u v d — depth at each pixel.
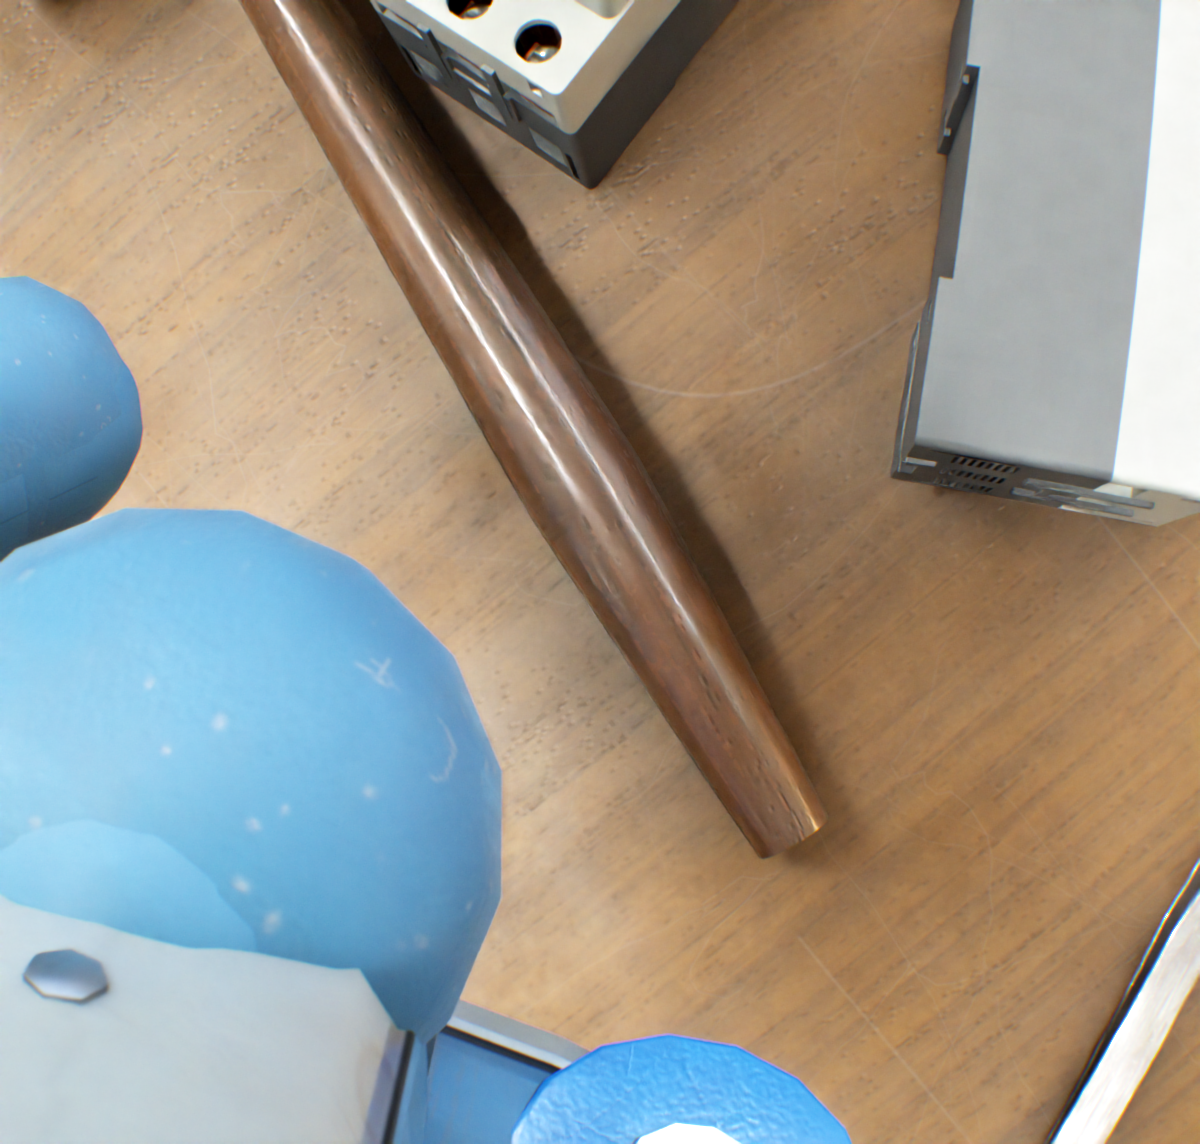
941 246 0.257
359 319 0.282
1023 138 0.225
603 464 0.253
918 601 0.268
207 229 0.287
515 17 0.230
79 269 0.290
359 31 0.264
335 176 0.284
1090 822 0.263
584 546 0.253
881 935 0.266
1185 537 0.263
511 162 0.280
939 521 0.268
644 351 0.276
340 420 0.282
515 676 0.276
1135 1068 0.253
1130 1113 0.259
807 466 0.272
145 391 0.287
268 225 0.285
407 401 0.280
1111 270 0.223
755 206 0.275
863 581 0.269
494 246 0.259
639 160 0.278
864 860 0.267
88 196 0.290
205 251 0.287
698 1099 0.067
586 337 0.277
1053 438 0.223
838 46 0.275
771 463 0.272
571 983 0.272
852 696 0.269
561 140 0.255
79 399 0.102
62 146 0.292
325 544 0.281
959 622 0.267
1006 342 0.224
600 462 0.252
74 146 0.291
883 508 0.270
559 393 0.253
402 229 0.256
